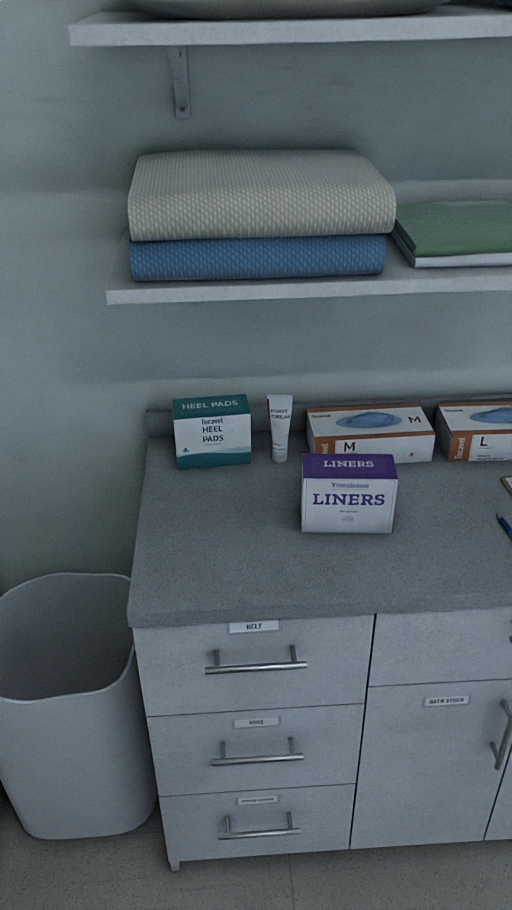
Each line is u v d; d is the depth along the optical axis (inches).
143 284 41.19
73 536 66.35
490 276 41.50
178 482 53.84
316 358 57.44
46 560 67.81
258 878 62.79
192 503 51.67
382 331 56.46
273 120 47.29
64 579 65.74
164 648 45.85
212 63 45.23
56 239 50.79
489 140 48.89
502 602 44.23
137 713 58.86
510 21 34.31
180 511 50.92
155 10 35.41
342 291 41.40
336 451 54.41
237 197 38.28
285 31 33.91
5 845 65.53
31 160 47.76
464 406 57.75
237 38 33.94
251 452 57.10
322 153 46.32
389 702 50.50
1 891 62.34
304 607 43.41
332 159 44.55
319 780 55.47
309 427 56.54
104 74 45.20
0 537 65.86
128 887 62.37
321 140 48.18
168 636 45.24
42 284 52.57
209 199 38.25
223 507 51.23
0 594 69.91
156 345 55.90
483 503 51.25
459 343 57.50
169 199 38.30
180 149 47.93
